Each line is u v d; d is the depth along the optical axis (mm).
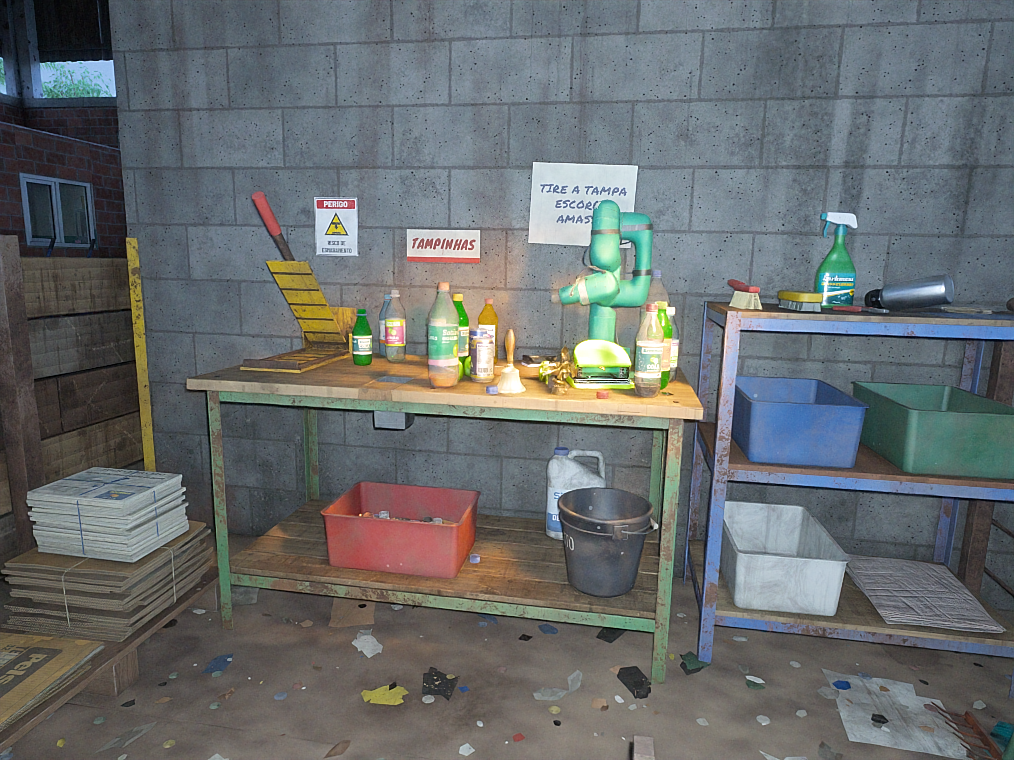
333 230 2301
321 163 2271
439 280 2272
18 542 2222
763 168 2031
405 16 2136
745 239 2077
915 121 1938
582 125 2101
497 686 1699
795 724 1582
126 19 2300
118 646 1649
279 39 2220
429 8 2118
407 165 2221
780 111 1995
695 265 2117
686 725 1570
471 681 1717
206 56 2274
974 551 2044
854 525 2176
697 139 2049
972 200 1949
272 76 2247
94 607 1716
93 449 2531
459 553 1858
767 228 2060
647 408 1566
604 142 2099
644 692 1684
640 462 2263
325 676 1724
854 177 1992
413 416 1869
